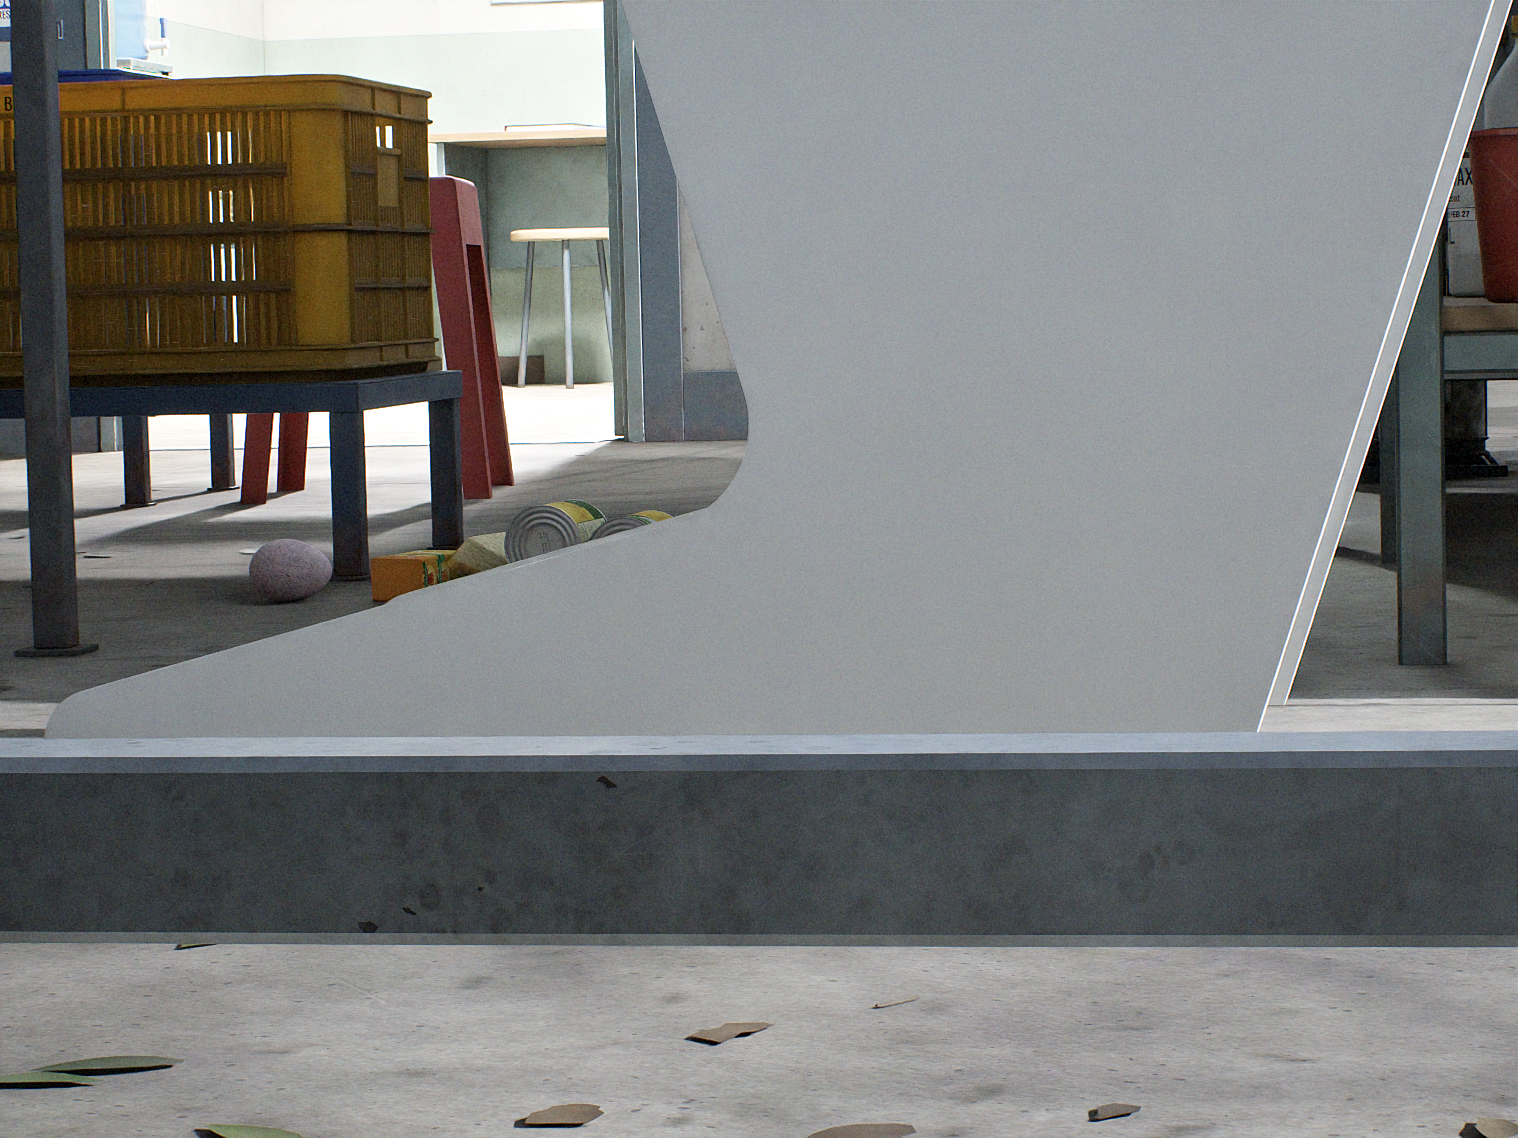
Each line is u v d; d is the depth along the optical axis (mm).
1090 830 748
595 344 11312
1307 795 741
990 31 1750
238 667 1846
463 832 768
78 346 3766
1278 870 743
